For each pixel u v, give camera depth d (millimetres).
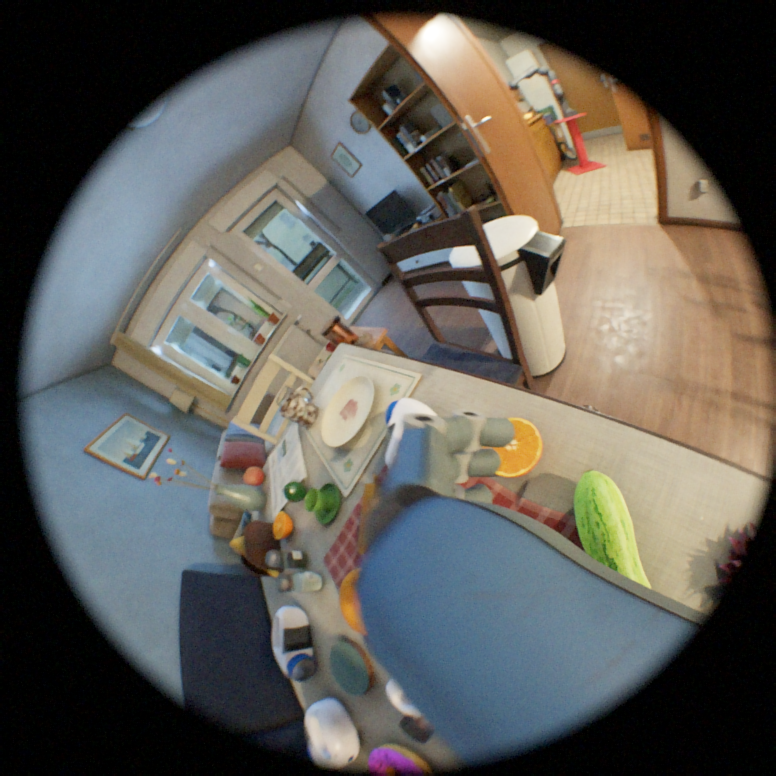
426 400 387
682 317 524
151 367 1480
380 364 540
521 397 273
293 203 2073
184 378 1736
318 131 1368
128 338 1263
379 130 1063
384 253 638
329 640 236
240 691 264
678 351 517
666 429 483
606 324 819
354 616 216
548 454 217
